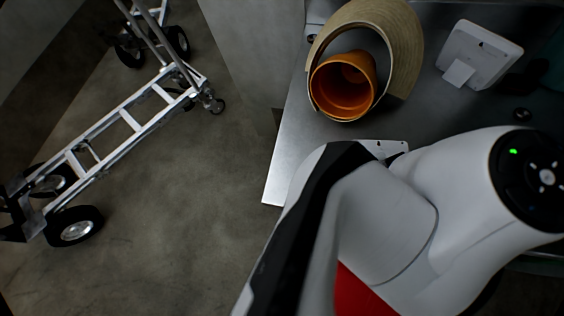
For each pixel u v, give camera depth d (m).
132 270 1.288
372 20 0.492
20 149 1.611
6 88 1.488
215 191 1.429
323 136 0.544
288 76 0.972
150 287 1.240
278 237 0.129
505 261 0.154
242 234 1.304
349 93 0.575
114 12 2.135
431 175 0.200
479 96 0.541
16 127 1.572
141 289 1.241
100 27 1.558
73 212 1.238
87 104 1.866
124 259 1.318
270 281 0.095
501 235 0.146
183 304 1.189
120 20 1.527
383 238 0.174
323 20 0.689
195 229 1.345
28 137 1.648
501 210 0.142
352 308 0.539
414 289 0.170
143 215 1.416
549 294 1.030
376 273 0.180
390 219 0.175
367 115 0.554
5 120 1.508
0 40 1.407
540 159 0.145
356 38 0.663
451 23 0.618
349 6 0.555
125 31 1.764
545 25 0.569
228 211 1.368
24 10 1.508
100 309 1.222
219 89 1.769
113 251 1.344
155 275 1.263
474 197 0.154
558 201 0.137
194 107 1.724
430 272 0.166
